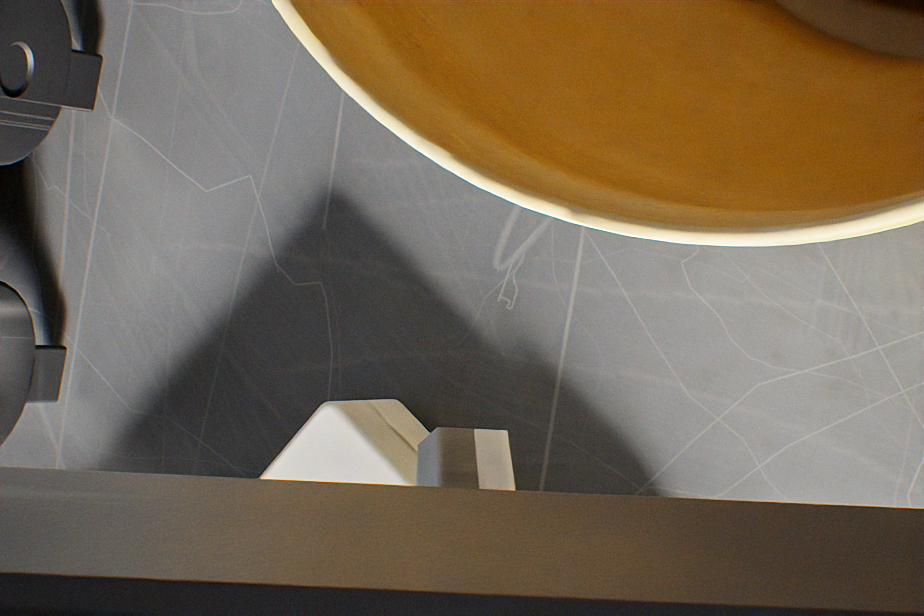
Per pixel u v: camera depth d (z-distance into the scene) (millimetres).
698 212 323
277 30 459
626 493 430
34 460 480
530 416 437
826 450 415
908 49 406
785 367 418
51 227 479
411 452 431
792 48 398
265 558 199
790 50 398
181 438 467
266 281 460
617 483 430
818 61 396
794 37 401
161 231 469
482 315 441
